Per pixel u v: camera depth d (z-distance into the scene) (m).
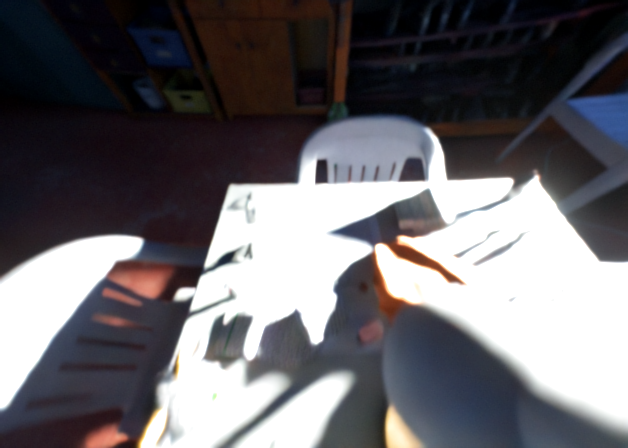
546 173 1.664
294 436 0.419
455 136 1.942
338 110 1.694
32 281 0.580
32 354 0.570
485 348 0.178
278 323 0.514
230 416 0.439
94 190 1.814
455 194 0.672
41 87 2.319
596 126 1.238
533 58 1.899
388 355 0.220
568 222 1.450
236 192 0.748
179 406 0.331
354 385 0.452
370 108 2.004
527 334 0.190
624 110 1.307
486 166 1.738
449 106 1.876
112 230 1.601
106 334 0.690
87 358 0.651
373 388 0.449
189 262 0.707
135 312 0.761
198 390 0.349
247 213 0.698
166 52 1.860
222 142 2.081
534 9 1.593
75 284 0.631
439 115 1.797
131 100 2.508
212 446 0.421
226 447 0.419
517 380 0.163
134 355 0.753
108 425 1.045
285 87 1.974
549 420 0.144
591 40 1.678
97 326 0.672
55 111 2.403
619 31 1.835
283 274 0.582
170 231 1.572
